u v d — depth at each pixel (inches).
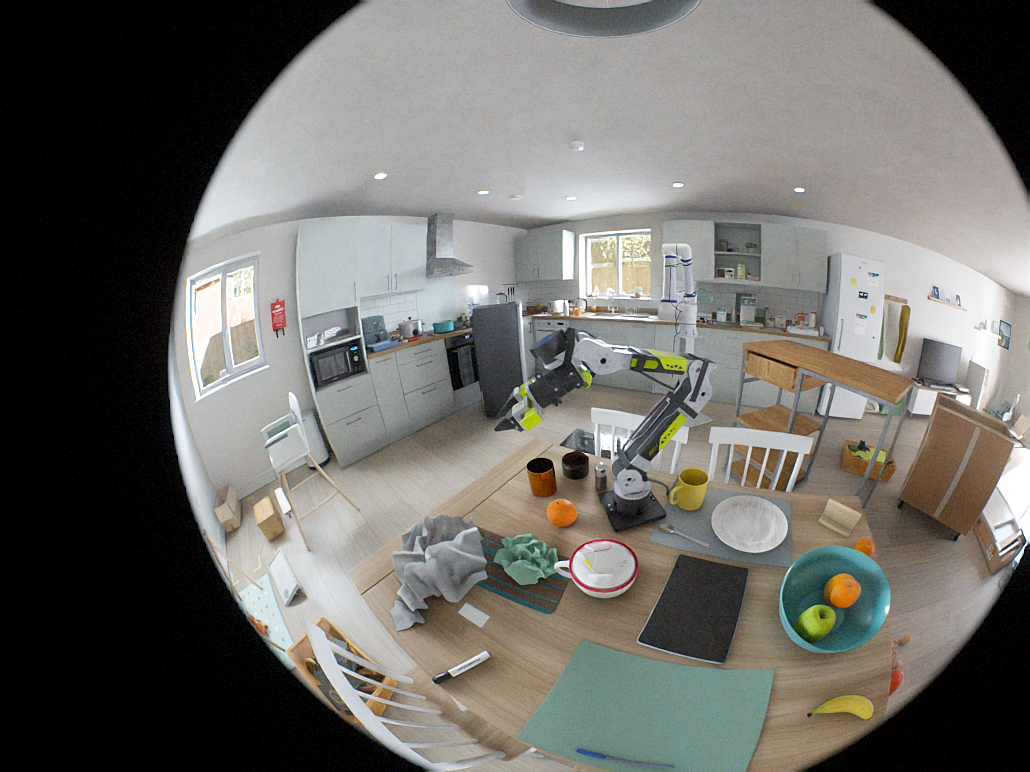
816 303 112.73
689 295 109.22
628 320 130.23
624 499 25.22
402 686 10.86
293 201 30.21
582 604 16.42
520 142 52.95
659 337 127.16
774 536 20.91
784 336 104.45
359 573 13.00
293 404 36.03
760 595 15.55
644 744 4.40
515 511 26.38
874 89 12.49
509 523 24.58
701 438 95.36
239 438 25.45
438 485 65.92
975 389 60.10
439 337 98.59
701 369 23.25
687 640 12.66
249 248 23.70
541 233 163.08
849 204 68.33
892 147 24.76
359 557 34.00
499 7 9.48
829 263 97.46
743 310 120.91
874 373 41.24
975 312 59.41
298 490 42.27
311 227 40.18
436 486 65.34
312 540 30.00
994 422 20.63
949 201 26.04
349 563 30.95
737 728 4.37
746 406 119.55
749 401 120.16
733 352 115.19
